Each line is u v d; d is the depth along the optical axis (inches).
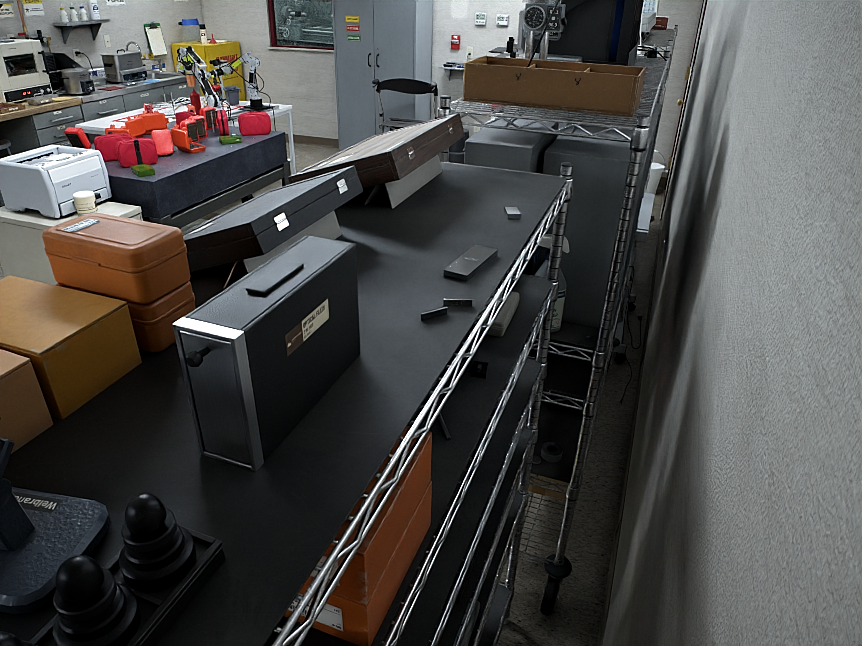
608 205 57.57
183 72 198.04
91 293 24.73
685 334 53.61
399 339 26.40
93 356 22.03
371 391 23.09
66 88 197.66
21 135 186.44
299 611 15.16
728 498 24.00
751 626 17.46
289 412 20.54
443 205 41.76
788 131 26.75
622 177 55.92
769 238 26.44
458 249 35.13
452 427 35.38
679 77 219.54
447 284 31.15
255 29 270.47
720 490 25.80
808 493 15.27
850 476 12.94
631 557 59.53
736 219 37.21
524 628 75.86
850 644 11.22
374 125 252.17
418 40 232.05
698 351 42.54
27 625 14.45
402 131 47.93
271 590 15.54
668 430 51.12
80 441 20.28
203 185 133.43
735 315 30.99
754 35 45.86
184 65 193.91
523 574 82.87
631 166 50.77
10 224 115.98
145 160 128.87
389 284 31.03
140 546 14.25
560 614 77.62
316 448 20.27
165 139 134.98
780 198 25.77
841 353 15.02
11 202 116.19
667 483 44.22
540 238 39.81
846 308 15.31
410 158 39.55
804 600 13.96
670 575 33.91
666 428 53.05
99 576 12.95
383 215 39.82
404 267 32.85
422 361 24.94
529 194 44.24
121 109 211.44
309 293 20.23
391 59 236.77
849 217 16.43
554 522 90.96
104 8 228.15
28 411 19.96
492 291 30.55
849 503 12.70
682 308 61.72
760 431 21.31
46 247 24.39
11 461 19.36
